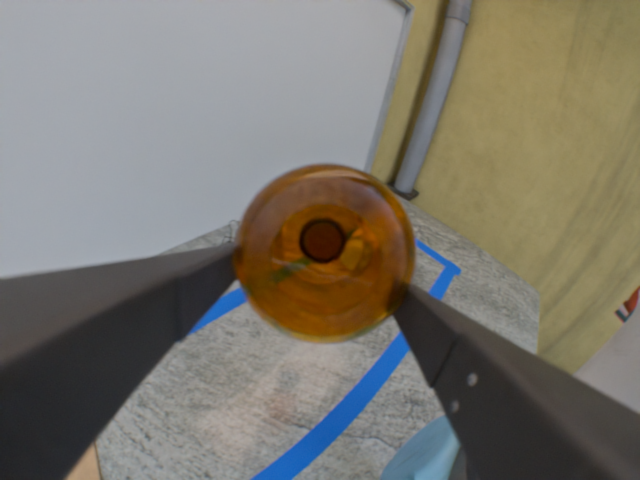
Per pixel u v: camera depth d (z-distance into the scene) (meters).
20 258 0.170
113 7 0.123
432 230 0.675
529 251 0.867
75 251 0.268
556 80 0.498
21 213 0.156
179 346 0.299
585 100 0.433
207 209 0.464
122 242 0.345
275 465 0.204
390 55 0.572
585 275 0.652
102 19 0.123
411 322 0.081
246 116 0.407
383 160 1.015
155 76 0.243
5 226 0.134
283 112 0.462
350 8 0.381
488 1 0.508
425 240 0.627
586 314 0.661
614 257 0.509
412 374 0.332
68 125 0.176
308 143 0.572
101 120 0.217
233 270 0.093
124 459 0.141
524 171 0.778
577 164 0.574
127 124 0.254
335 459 0.221
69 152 0.197
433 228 0.685
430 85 0.816
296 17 0.330
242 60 0.328
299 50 0.388
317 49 0.412
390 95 0.661
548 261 0.801
